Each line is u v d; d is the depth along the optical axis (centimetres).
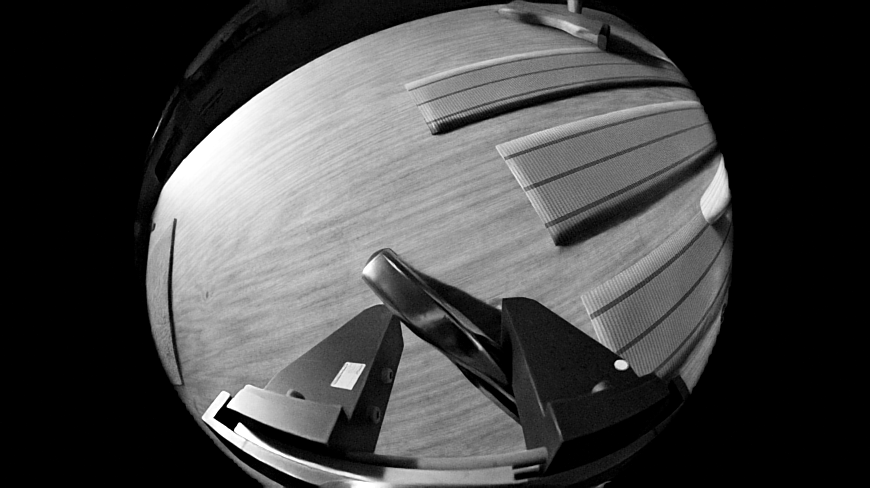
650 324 12.1
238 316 17.7
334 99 26.4
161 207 31.3
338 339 9.5
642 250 14.2
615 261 14.4
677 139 16.5
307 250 18.8
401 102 23.6
